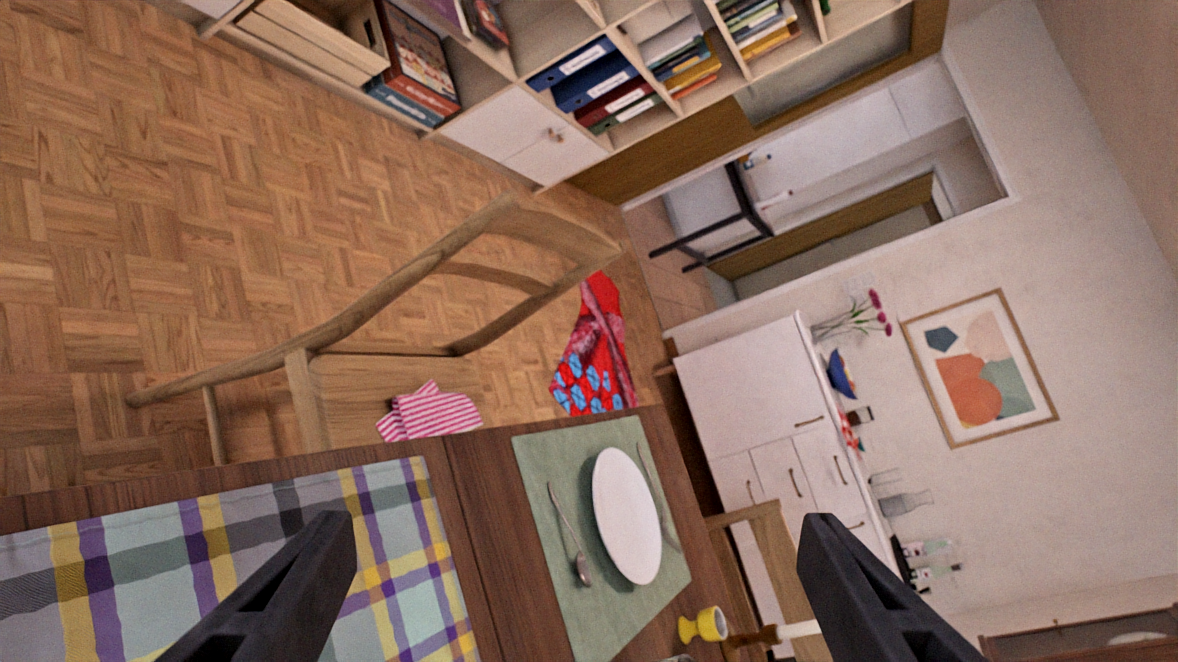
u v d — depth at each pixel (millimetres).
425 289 2033
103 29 1362
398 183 2111
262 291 1479
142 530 400
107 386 1118
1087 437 3086
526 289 1175
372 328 1757
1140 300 3029
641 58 2359
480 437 740
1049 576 3119
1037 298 3196
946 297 3360
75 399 1068
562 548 800
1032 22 3263
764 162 4236
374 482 577
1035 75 3246
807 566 96
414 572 580
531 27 2144
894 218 6090
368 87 1983
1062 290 3155
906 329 3409
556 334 2726
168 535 412
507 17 2185
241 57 1688
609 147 2830
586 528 868
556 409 2493
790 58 2582
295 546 85
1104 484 3050
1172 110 2459
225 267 1415
